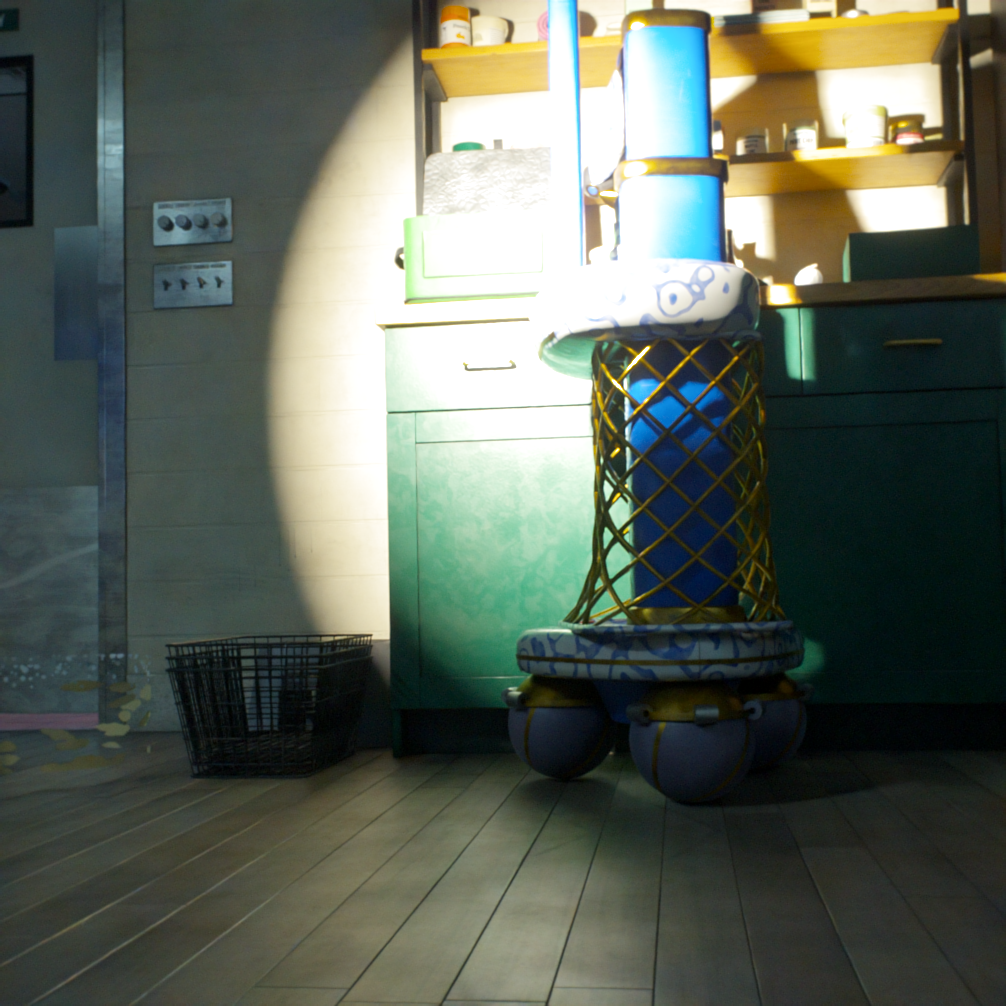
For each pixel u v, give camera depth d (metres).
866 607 2.410
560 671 2.010
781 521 2.440
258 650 2.813
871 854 1.532
